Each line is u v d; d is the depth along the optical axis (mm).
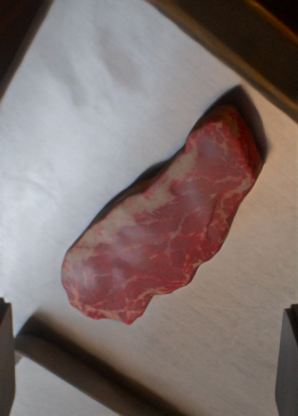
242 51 224
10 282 359
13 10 425
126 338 359
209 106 236
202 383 364
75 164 279
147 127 252
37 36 240
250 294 299
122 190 281
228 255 286
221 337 329
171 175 250
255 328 315
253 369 339
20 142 281
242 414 373
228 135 228
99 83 245
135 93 243
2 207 316
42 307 366
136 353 366
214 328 326
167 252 279
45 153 281
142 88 240
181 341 343
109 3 221
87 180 283
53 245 323
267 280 289
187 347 345
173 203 259
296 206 254
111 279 308
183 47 223
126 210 271
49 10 231
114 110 252
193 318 326
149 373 376
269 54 230
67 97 255
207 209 255
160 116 246
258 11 238
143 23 222
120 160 269
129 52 232
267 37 233
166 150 257
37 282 350
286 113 228
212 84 229
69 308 357
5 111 272
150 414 391
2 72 404
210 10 224
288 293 290
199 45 221
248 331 318
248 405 364
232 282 298
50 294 354
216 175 243
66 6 227
